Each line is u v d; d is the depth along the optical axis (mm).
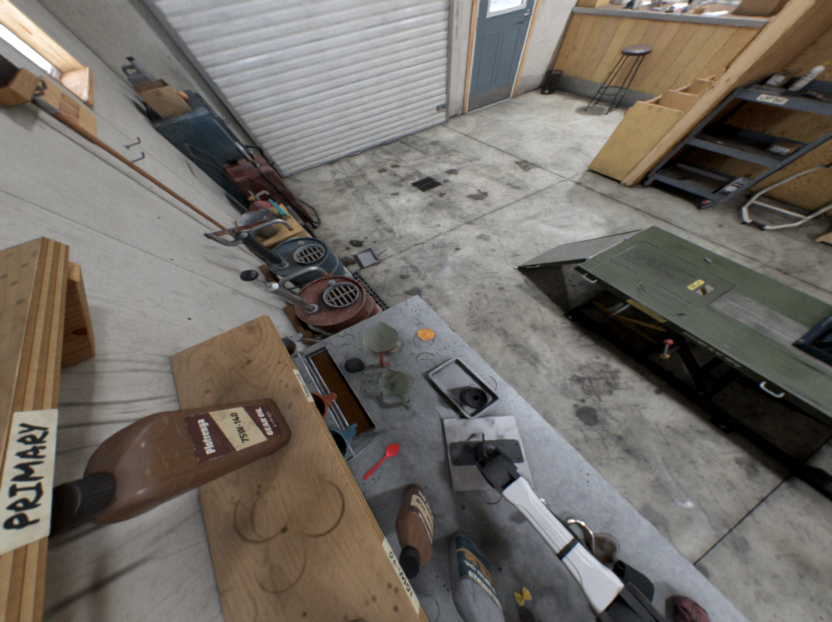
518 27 2996
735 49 2439
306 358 842
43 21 1307
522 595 522
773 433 1297
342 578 279
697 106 1756
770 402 1372
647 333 1643
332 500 319
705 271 1282
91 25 1669
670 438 1323
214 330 628
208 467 231
